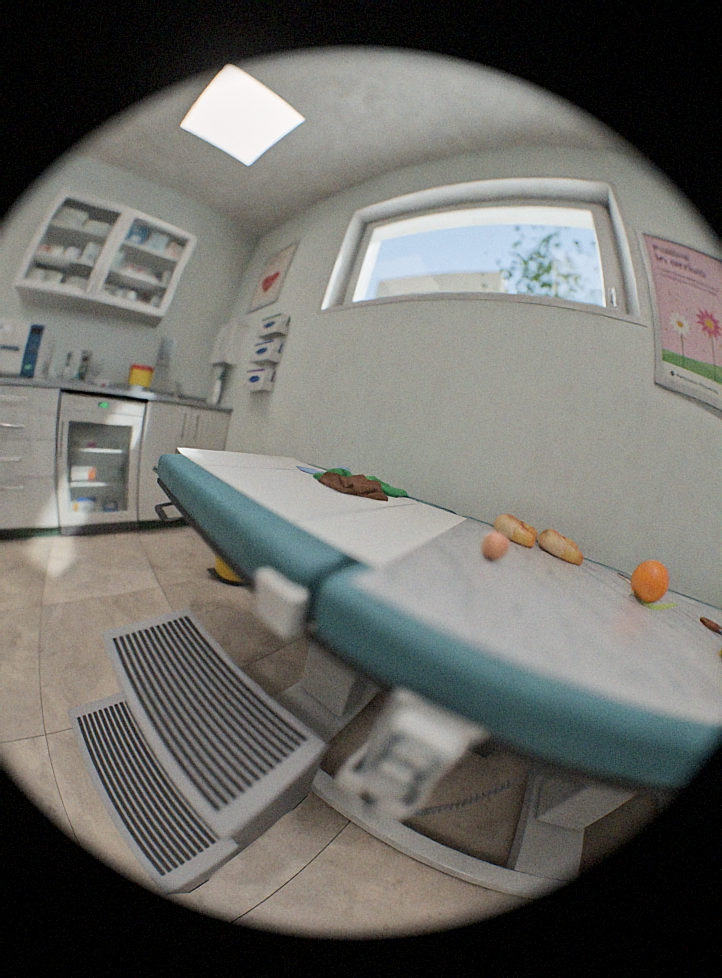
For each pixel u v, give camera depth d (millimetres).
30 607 460
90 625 589
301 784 259
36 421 667
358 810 303
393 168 815
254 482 525
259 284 1555
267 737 263
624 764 58
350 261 1165
